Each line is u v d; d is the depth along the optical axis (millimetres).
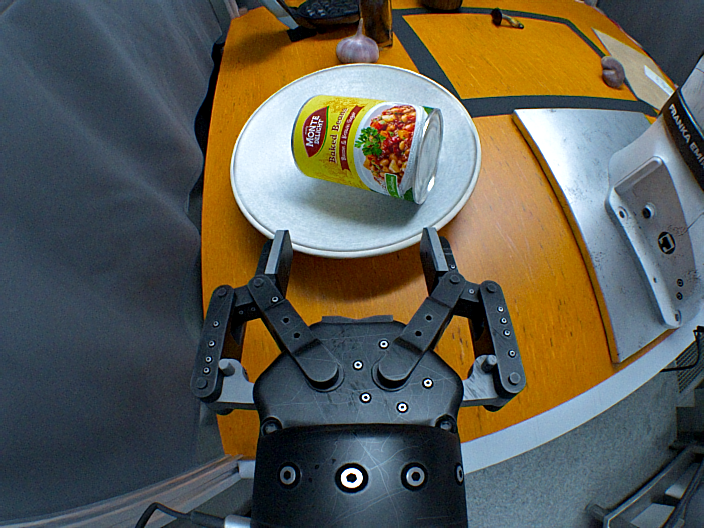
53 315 105
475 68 332
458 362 223
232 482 180
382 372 103
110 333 149
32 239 102
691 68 238
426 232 169
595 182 243
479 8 400
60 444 82
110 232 168
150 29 221
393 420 97
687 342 181
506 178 271
